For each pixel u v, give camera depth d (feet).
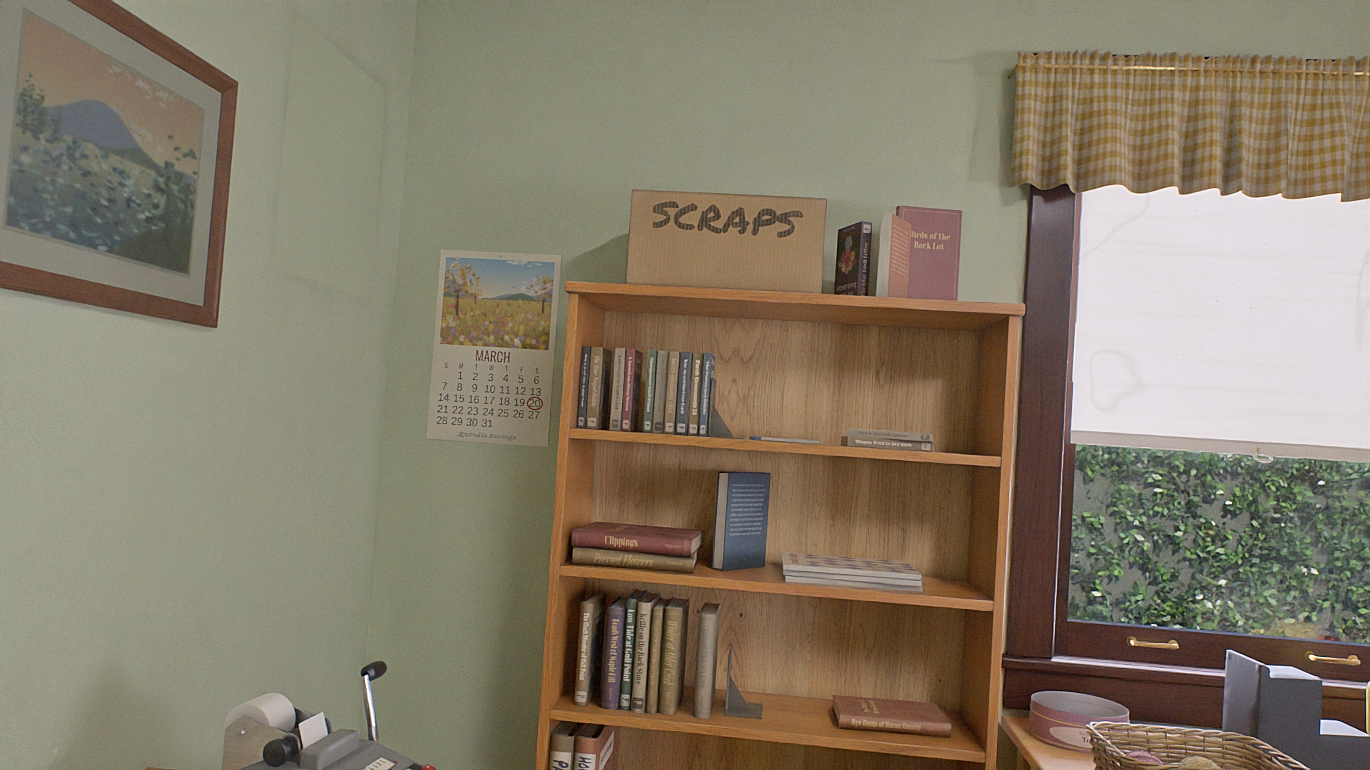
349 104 6.831
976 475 6.997
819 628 7.209
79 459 4.436
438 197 7.789
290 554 6.396
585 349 6.749
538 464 7.598
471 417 7.660
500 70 7.785
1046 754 6.194
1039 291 7.185
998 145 7.339
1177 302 7.189
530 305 7.653
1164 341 7.186
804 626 7.222
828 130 7.481
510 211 7.720
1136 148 7.067
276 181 5.948
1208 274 7.176
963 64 7.396
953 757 6.168
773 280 6.463
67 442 4.356
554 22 7.756
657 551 6.519
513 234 7.709
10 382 4.018
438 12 7.864
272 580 6.190
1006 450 6.211
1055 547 7.086
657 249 6.531
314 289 6.498
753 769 7.211
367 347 7.359
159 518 5.031
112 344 4.605
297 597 6.525
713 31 7.615
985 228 7.320
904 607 7.151
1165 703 6.967
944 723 6.411
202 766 5.549
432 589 7.641
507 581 7.580
